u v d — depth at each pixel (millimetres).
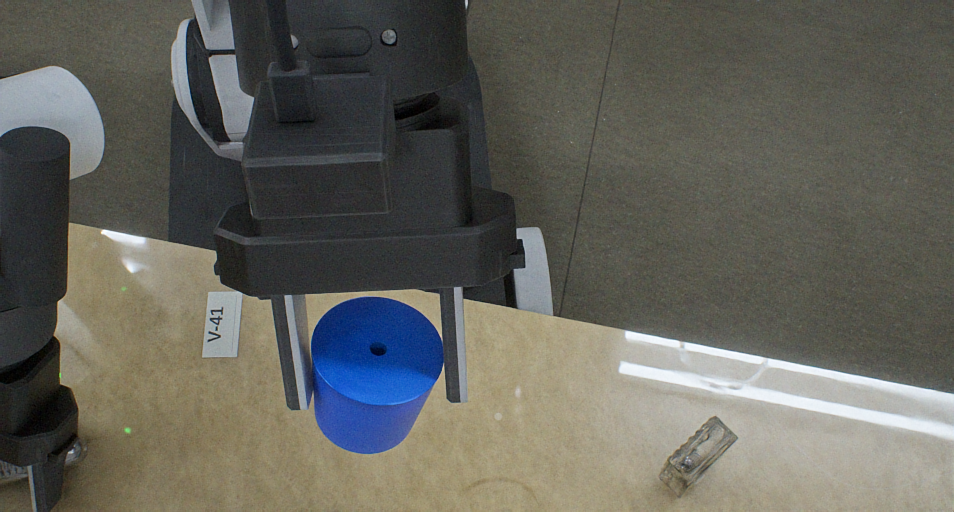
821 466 752
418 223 423
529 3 1886
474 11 1880
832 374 778
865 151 1763
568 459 756
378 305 488
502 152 1770
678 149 1768
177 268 816
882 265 1683
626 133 1781
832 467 751
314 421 768
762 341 1636
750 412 767
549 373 780
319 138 323
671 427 764
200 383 781
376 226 423
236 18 397
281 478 753
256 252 423
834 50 1840
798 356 1626
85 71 1841
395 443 493
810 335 1639
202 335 795
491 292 1445
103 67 1844
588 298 1667
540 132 1784
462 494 747
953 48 1839
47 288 599
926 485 746
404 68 387
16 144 560
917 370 1615
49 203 569
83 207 1739
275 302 443
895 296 1662
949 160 1754
